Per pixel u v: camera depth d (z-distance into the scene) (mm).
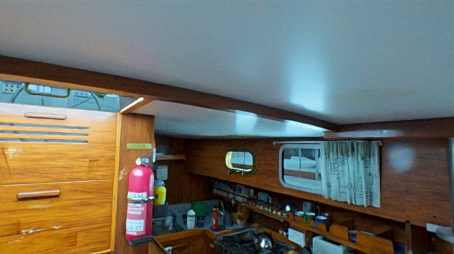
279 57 404
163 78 558
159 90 602
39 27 330
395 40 325
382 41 330
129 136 1143
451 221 877
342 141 1320
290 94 642
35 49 408
